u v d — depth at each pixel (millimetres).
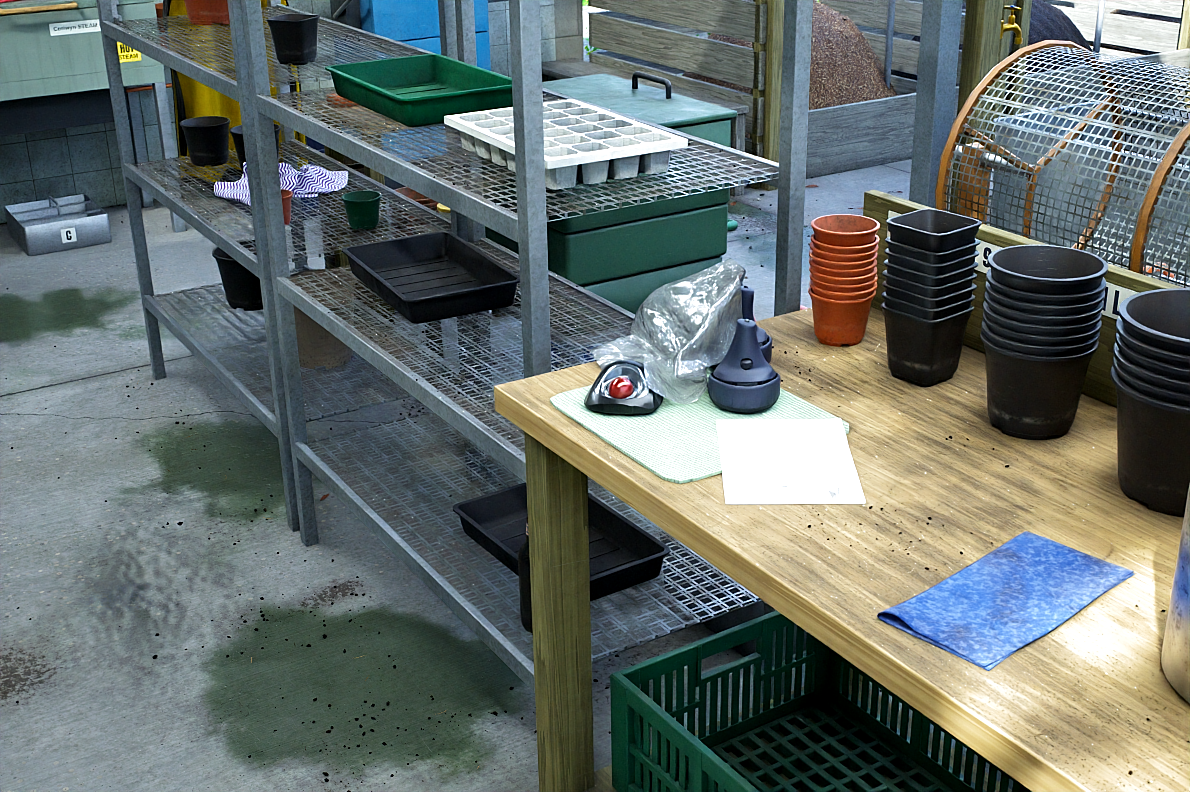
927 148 4743
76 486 3461
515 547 2633
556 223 3049
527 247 1950
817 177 5976
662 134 2204
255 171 2906
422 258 3002
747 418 1716
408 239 2980
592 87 3422
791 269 2212
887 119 6081
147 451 3636
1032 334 1594
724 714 2106
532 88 1869
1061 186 4485
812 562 1409
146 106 5705
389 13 5598
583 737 2013
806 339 1963
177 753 2501
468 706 2612
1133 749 1132
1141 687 1208
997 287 1605
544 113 2361
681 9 5978
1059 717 1172
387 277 2909
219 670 2732
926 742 2043
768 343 1835
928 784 2038
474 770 2443
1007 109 6414
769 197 5708
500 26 6408
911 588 1361
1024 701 1193
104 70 5074
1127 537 1443
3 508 3362
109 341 4360
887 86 6408
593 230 3072
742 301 1815
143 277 3951
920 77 4698
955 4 4574
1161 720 1166
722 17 5753
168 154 5291
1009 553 1413
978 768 1961
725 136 3166
